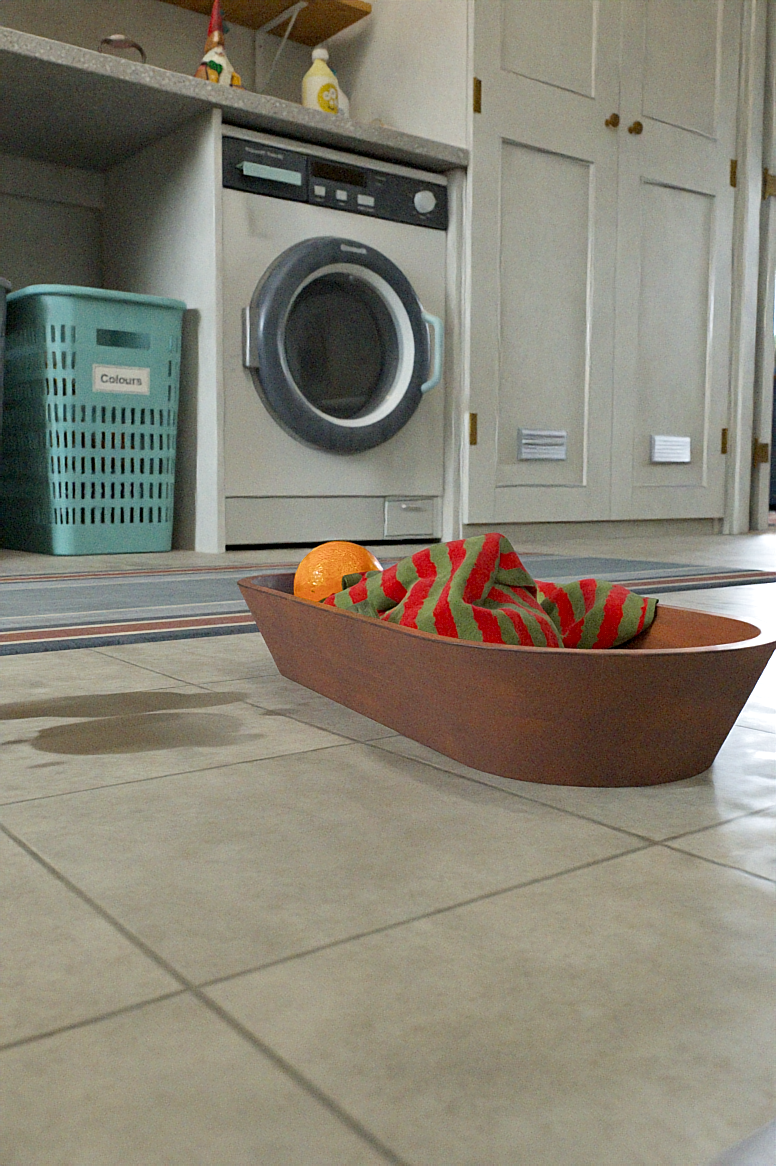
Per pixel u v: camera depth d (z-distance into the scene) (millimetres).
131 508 2139
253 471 2169
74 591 1316
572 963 307
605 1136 225
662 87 2768
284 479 2215
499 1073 249
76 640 902
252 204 2122
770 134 3070
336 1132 226
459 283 2424
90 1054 256
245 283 2125
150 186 2259
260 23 2672
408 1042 263
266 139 2125
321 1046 261
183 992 288
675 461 2907
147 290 2297
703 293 2935
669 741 478
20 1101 237
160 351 2055
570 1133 226
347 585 696
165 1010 278
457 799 466
